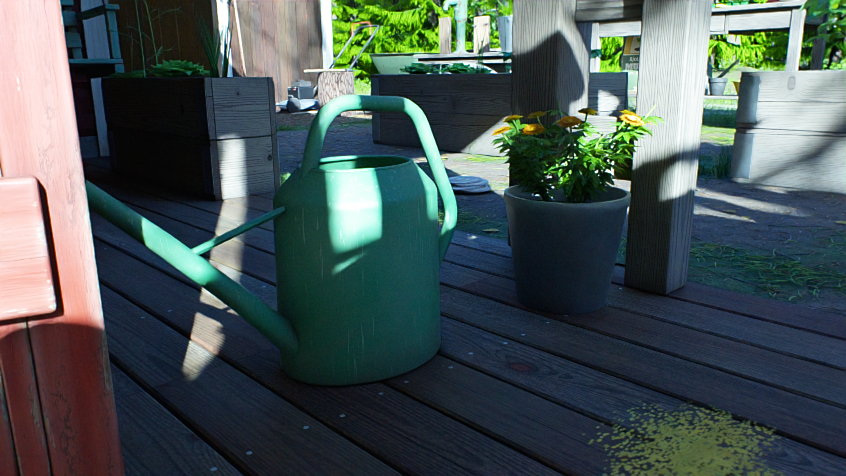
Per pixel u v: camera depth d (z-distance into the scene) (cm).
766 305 119.7
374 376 90.6
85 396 53.4
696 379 91.4
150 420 82.1
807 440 76.3
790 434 77.6
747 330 108.4
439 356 99.7
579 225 110.1
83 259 51.2
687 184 123.1
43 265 48.1
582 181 110.4
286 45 743.8
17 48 46.3
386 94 386.0
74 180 49.8
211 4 314.9
